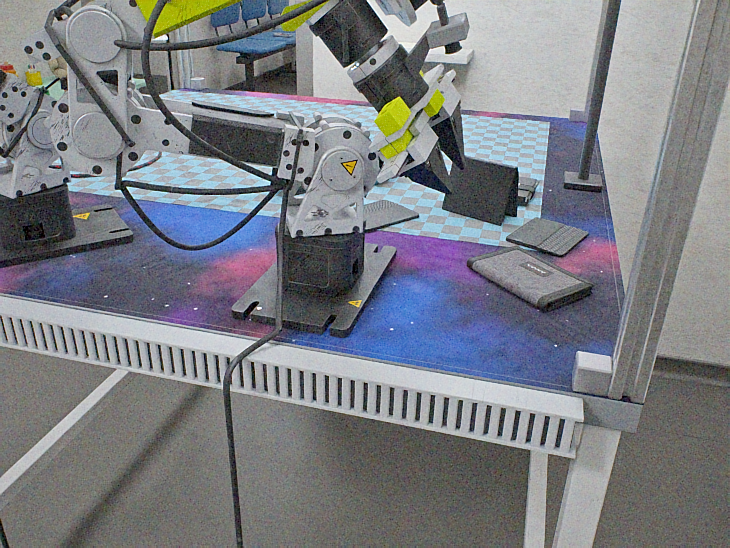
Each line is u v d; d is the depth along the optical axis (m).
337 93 1.920
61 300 0.704
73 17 0.542
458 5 1.730
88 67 0.562
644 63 1.671
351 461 1.648
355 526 1.464
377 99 0.635
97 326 0.664
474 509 1.516
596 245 0.871
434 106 0.648
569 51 1.706
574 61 1.713
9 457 1.631
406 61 0.633
